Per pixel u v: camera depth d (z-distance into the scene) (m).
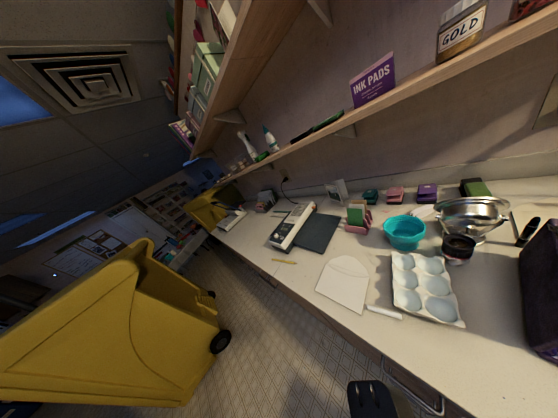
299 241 0.638
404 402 0.106
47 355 0.692
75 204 2.428
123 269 0.839
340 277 0.437
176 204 4.804
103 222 3.913
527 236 0.277
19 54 0.634
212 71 0.544
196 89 0.691
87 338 0.772
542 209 0.325
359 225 0.521
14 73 0.676
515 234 0.316
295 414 0.804
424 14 0.326
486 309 0.258
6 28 0.562
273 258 0.679
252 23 0.366
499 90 0.337
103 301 0.803
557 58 0.279
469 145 0.423
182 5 0.627
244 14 0.337
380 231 0.497
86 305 0.754
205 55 0.518
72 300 0.723
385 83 0.343
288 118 0.709
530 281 0.234
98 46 0.766
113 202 3.693
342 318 0.357
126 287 0.862
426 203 0.485
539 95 0.314
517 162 0.385
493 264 0.298
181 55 0.830
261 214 1.222
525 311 0.229
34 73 0.709
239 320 1.475
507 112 0.350
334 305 0.389
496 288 0.271
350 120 0.361
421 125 0.453
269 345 1.148
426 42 0.349
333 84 0.511
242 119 0.871
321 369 0.891
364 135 0.566
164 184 4.810
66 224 3.093
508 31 0.198
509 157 0.388
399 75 0.409
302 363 0.959
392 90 0.323
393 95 0.287
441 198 0.476
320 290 0.437
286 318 1.246
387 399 0.104
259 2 0.326
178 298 1.238
